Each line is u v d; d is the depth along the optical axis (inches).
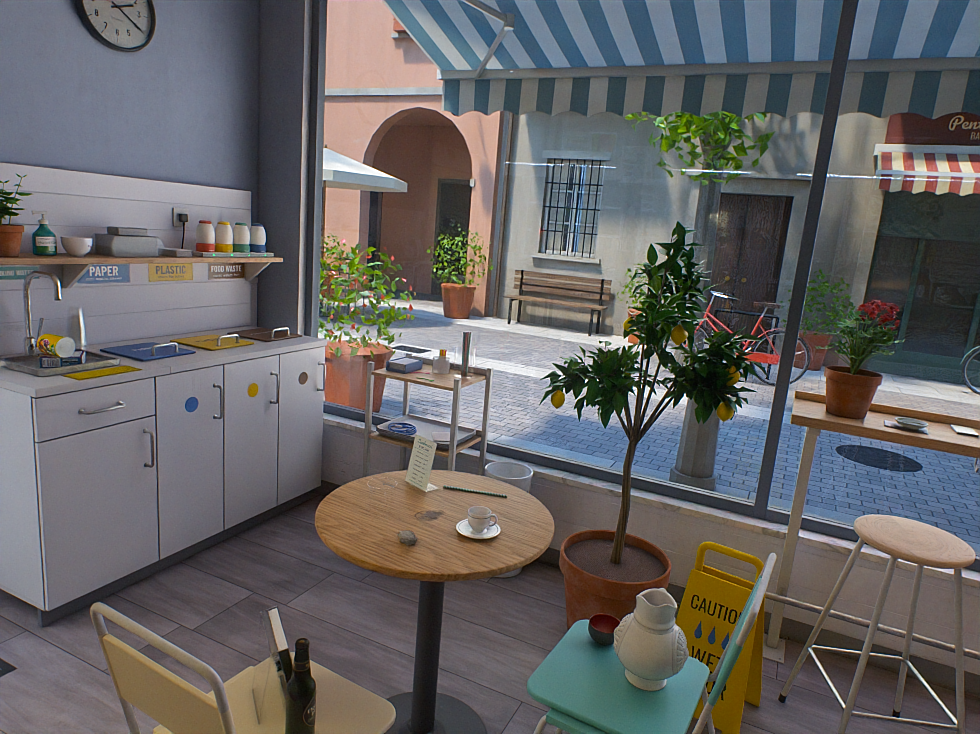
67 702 79.31
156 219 118.22
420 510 72.30
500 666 92.61
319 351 132.79
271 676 60.36
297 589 107.22
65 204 103.64
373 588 109.41
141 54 112.27
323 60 132.22
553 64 165.20
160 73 115.94
